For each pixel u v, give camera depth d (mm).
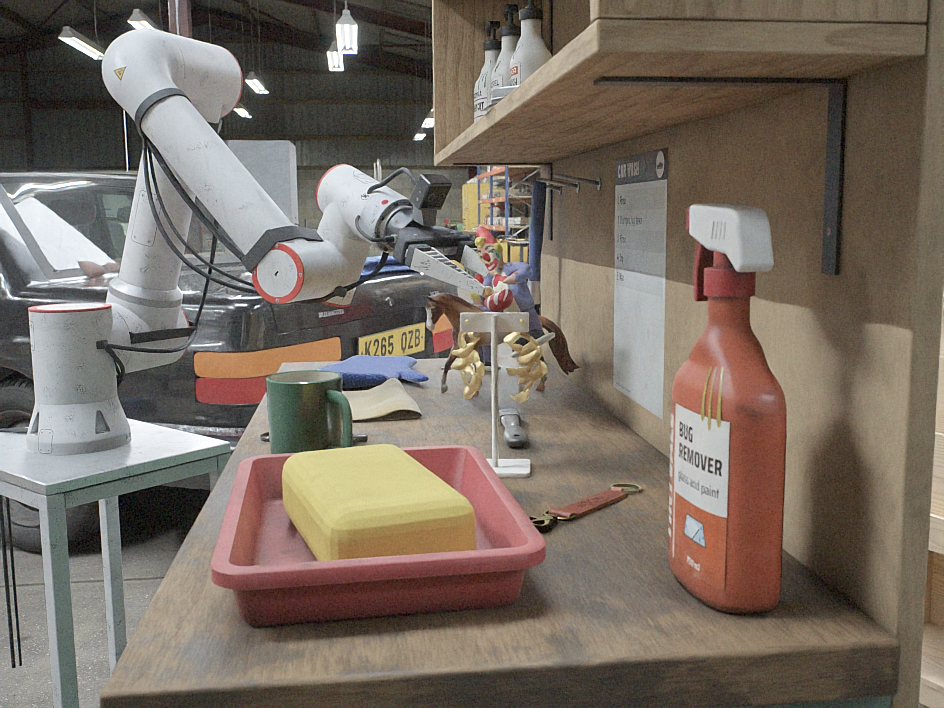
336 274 1295
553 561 722
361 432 1159
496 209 16244
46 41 20604
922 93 549
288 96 21673
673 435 673
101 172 13923
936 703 2208
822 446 681
